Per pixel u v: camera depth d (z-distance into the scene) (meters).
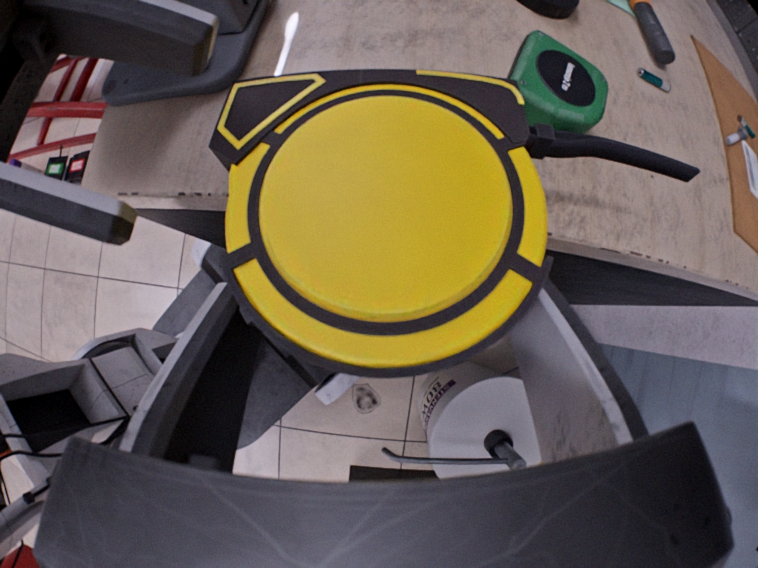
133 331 0.500
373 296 0.067
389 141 0.075
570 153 0.099
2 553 0.089
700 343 0.430
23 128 1.055
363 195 0.072
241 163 0.079
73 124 1.064
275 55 0.196
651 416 0.531
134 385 0.402
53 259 1.049
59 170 0.900
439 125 0.075
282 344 0.067
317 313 0.068
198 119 0.194
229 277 0.071
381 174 0.073
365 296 0.067
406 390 1.069
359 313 0.067
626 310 0.686
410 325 0.066
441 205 0.070
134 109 0.193
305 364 0.853
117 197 0.194
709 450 0.340
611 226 0.198
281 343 0.067
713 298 0.312
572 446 0.056
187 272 1.063
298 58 0.197
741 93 0.208
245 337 0.089
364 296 0.067
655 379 0.546
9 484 0.994
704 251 0.201
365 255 0.069
